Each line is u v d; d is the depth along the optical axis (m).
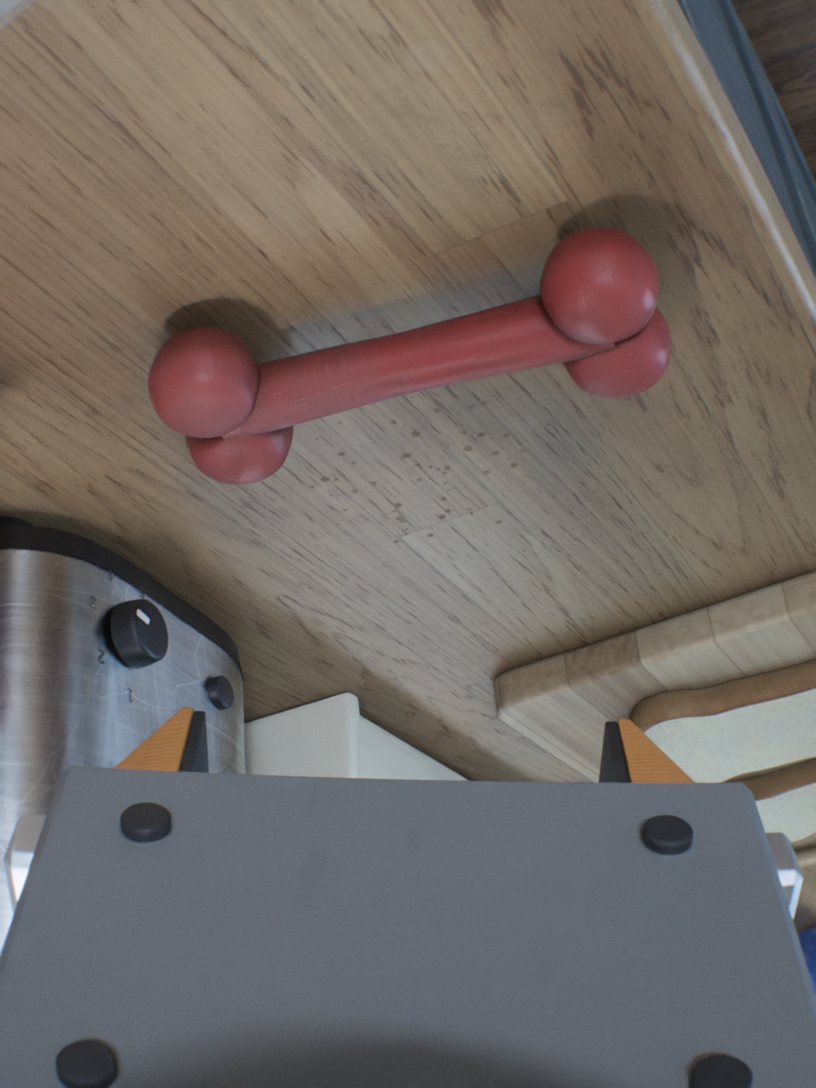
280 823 0.167
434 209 0.385
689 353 0.453
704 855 0.163
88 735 0.468
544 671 0.638
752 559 0.581
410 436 0.480
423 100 0.349
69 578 0.489
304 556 0.543
